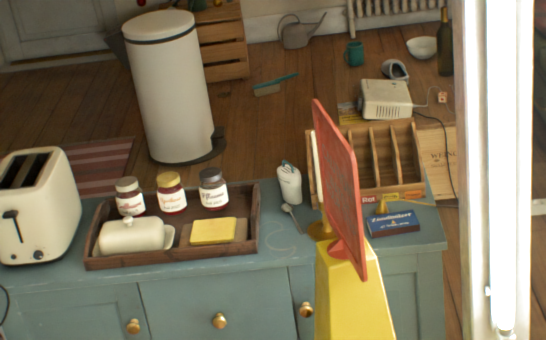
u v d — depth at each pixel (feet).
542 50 12.654
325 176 5.260
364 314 5.174
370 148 7.120
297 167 13.366
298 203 6.903
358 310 5.155
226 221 6.675
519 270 5.646
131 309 6.564
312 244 6.381
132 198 6.904
